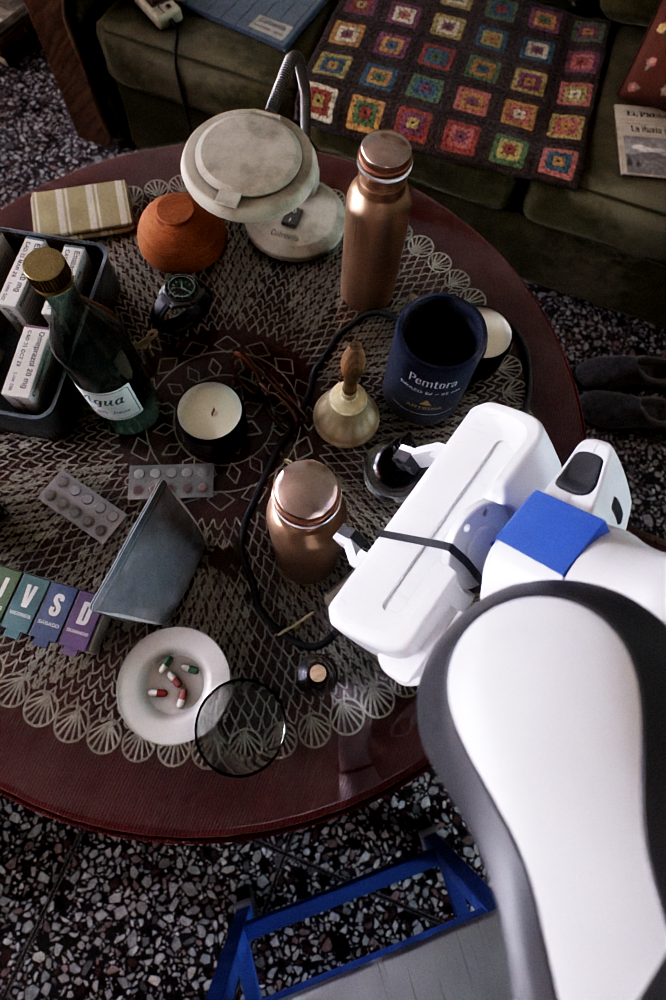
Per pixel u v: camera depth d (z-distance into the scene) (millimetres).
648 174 1322
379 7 1463
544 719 201
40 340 686
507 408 444
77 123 1717
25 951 1185
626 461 1579
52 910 1209
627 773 188
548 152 1335
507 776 200
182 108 1572
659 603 293
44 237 752
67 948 1189
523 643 217
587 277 1567
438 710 228
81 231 826
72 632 634
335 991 720
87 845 1248
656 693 200
